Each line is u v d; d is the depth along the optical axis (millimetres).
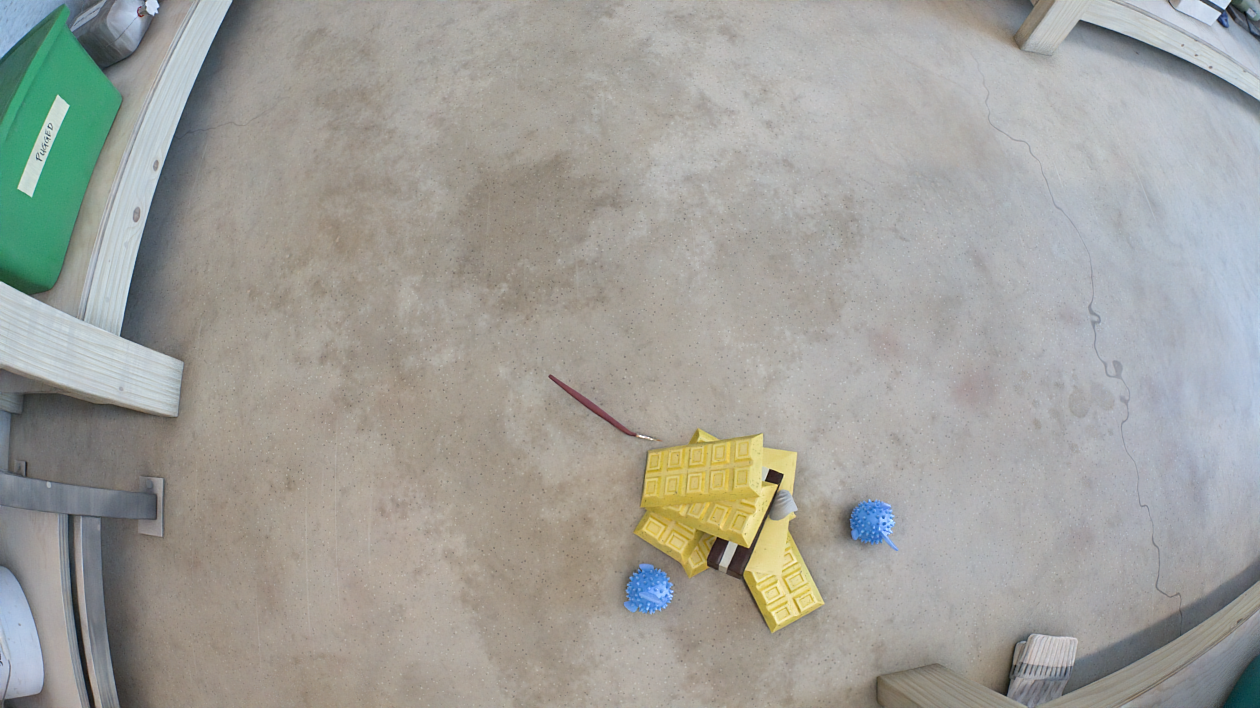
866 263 728
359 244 742
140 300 725
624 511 643
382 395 682
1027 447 656
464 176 769
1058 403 671
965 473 649
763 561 584
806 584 601
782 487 624
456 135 789
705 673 590
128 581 600
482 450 663
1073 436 658
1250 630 359
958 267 727
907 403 675
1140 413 664
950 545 624
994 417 668
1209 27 723
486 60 831
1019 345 695
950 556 620
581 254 732
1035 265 729
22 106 382
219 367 693
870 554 625
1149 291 719
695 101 802
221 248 746
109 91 567
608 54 830
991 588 606
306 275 730
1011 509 634
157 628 583
